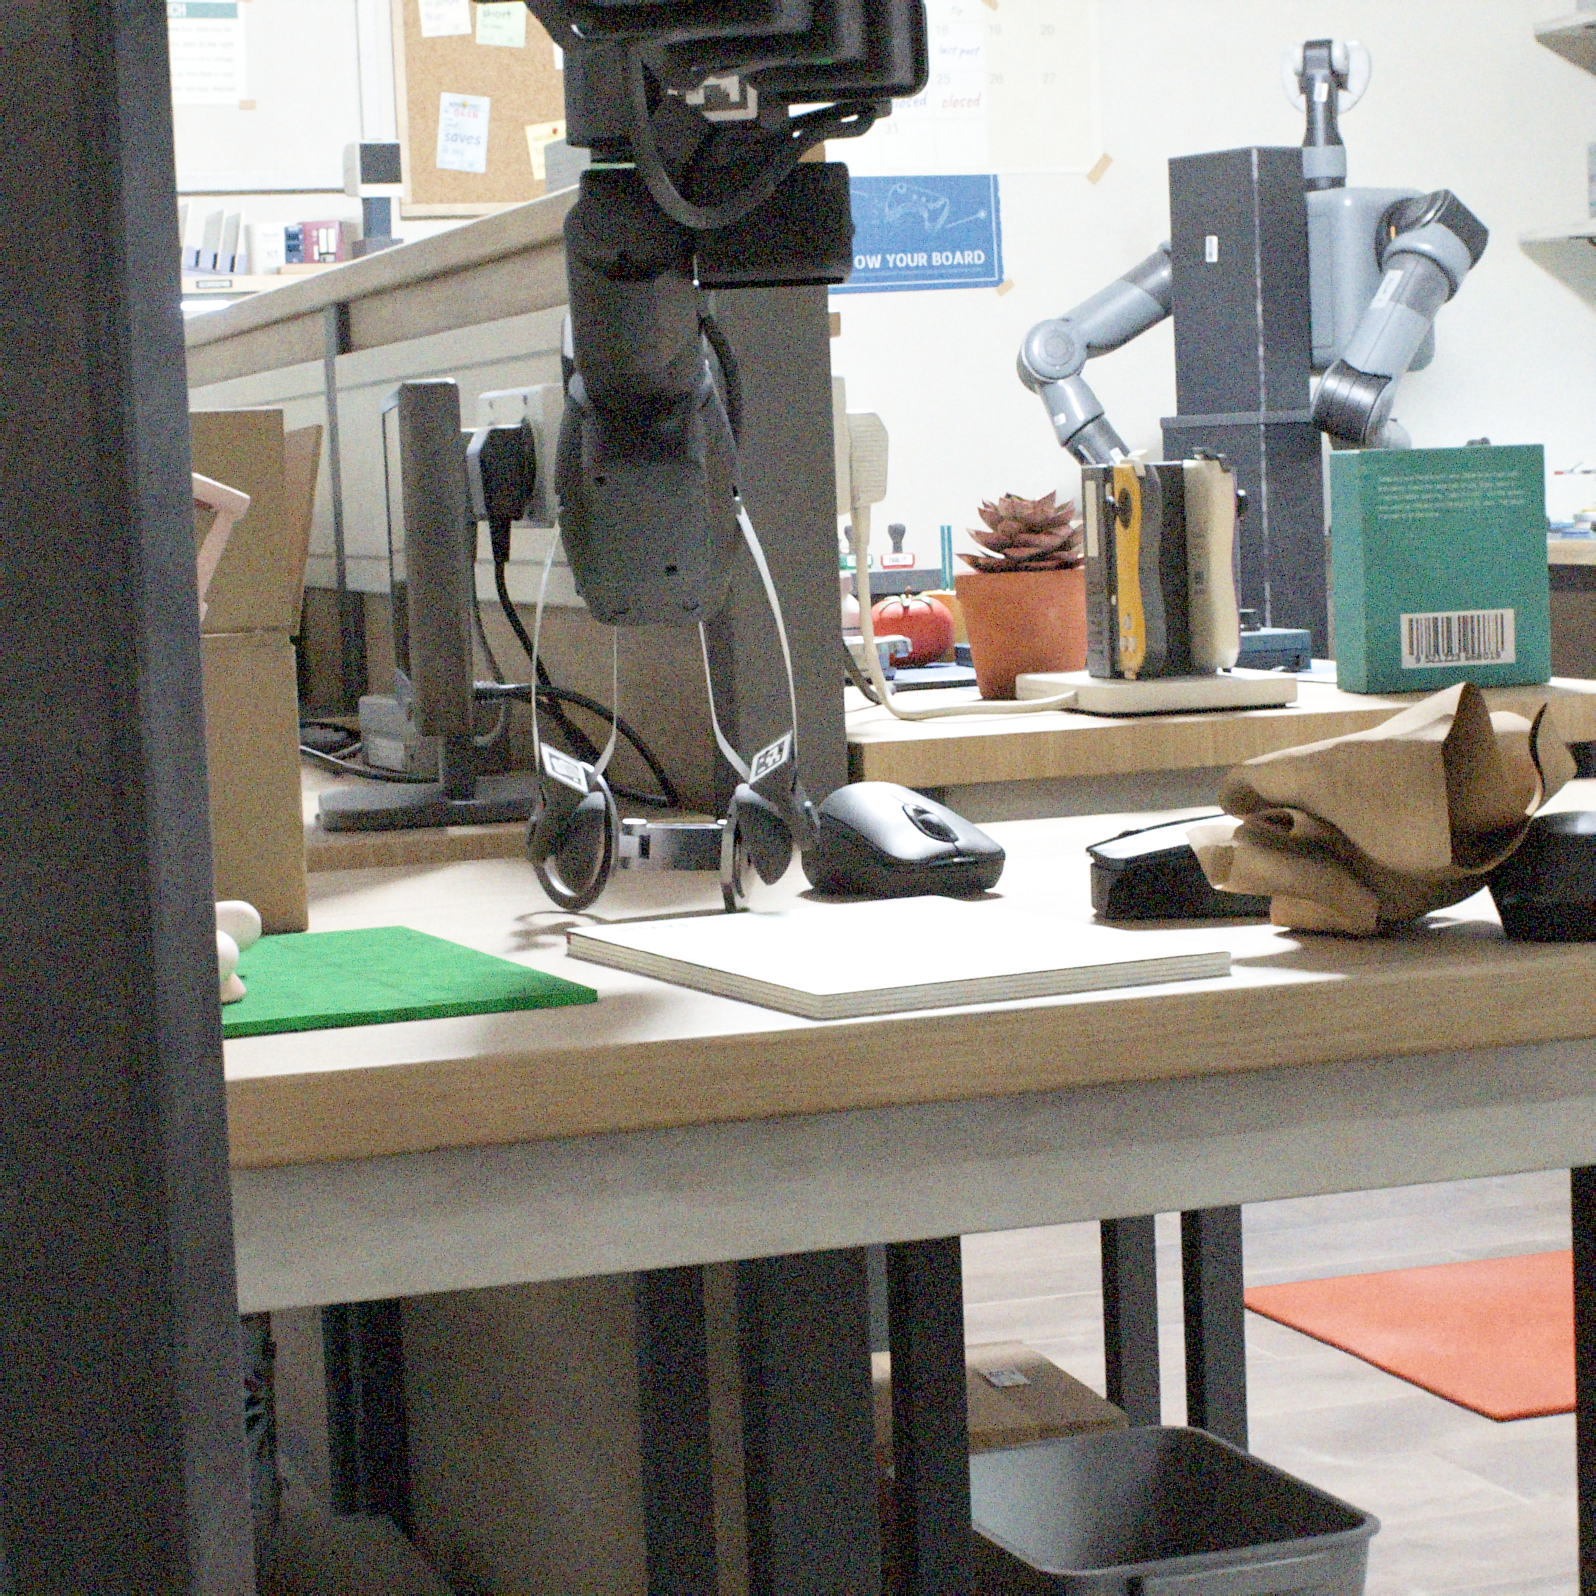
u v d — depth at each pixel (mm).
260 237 5176
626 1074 1128
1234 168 4986
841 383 1878
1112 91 5682
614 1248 1173
